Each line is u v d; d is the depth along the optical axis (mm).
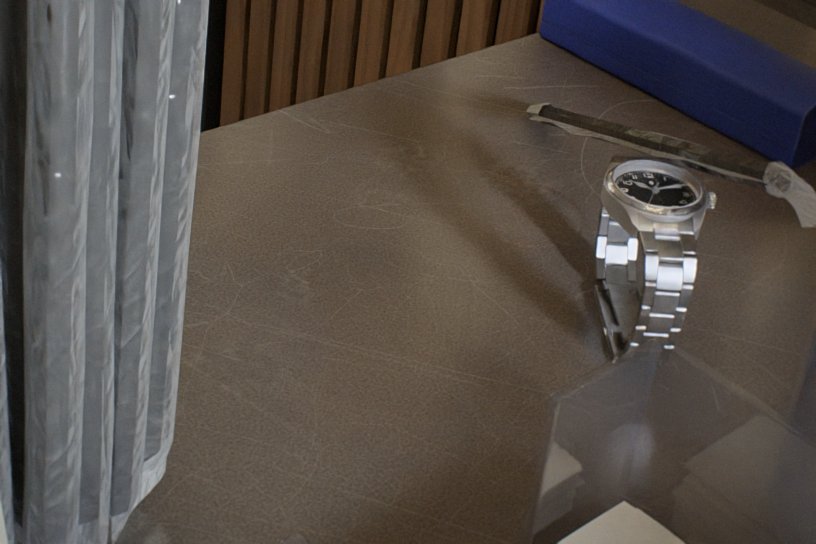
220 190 628
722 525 478
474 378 533
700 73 708
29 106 353
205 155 652
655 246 514
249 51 1502
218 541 453
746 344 565
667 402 530
